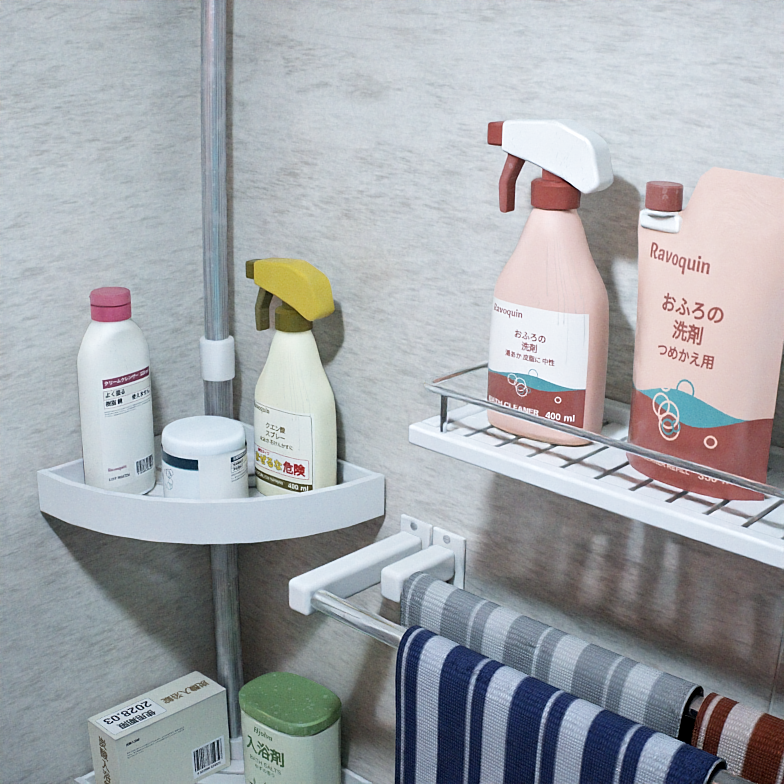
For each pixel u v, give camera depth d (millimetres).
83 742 1249
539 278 859
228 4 1158
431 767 960
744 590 907
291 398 1108
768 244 745
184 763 1278
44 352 1113
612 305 935
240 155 1193
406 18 1010
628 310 926
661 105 865
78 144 1087
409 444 1120
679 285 787
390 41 1028
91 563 1209
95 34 1069
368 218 1093
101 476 1117
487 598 1096
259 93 1155
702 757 789
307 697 1244
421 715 952
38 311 1098
